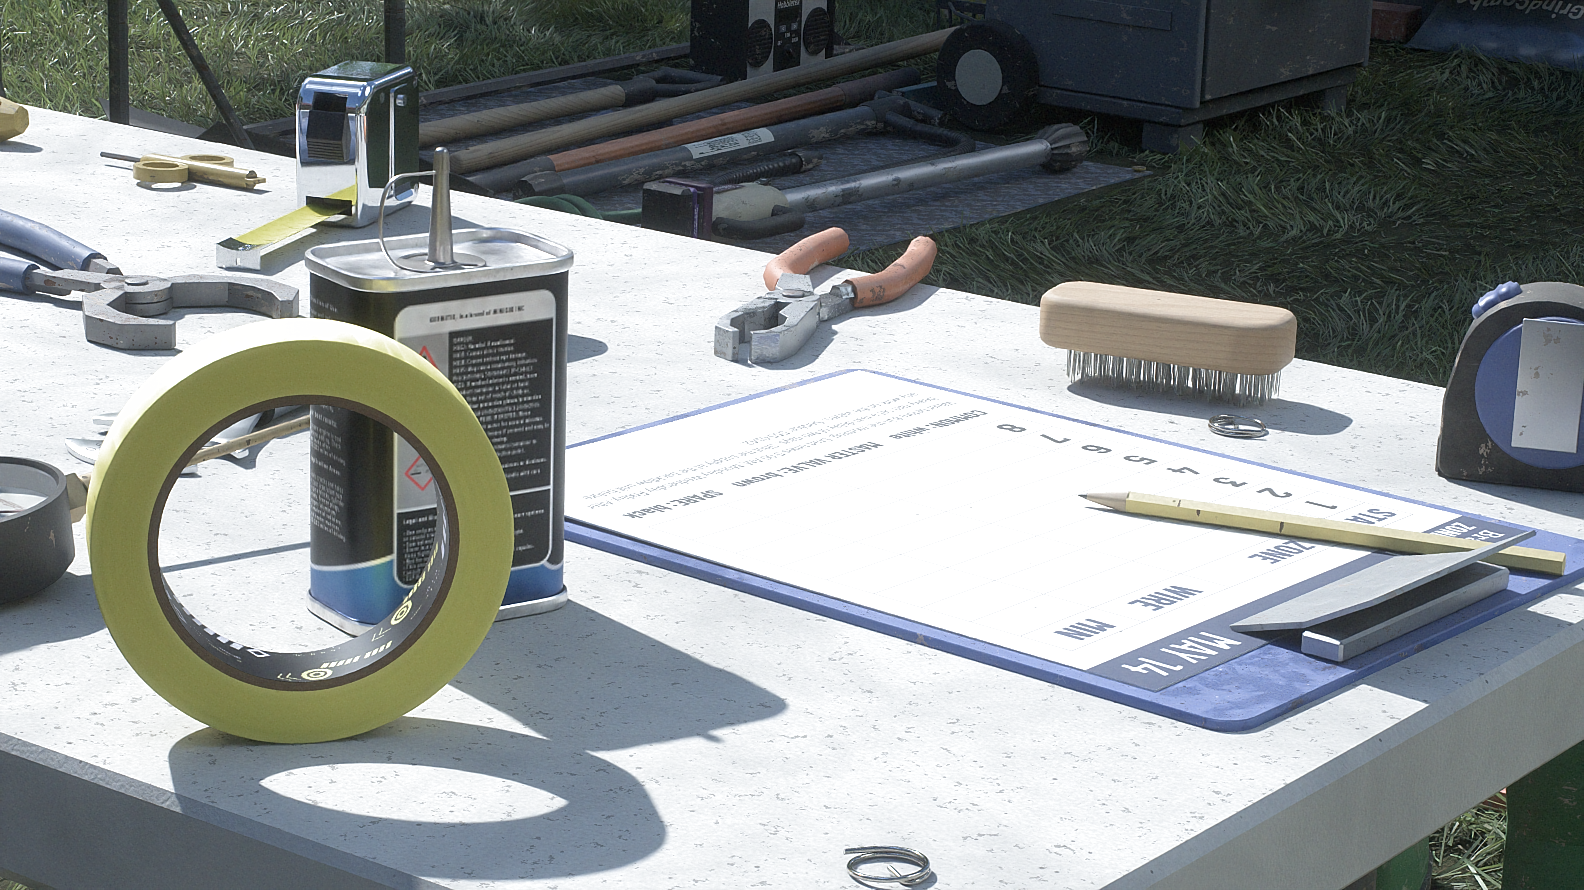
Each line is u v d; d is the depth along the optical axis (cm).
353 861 88.1
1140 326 131.8
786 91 599.2
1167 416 130.4
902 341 139.8
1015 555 112.2
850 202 502.6
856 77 616.7
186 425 92.2
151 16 660.0
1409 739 99.8
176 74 603.6
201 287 140.9
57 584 107.5
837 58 602.2
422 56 613.9
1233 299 471.1
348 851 88.3
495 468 94.5
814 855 89.1
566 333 105.0
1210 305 132.7
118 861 93.3
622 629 105.3
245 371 92.2
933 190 530.9
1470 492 122.2
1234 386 132.7
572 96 573.6
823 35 619.2
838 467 121.1
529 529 105.5
